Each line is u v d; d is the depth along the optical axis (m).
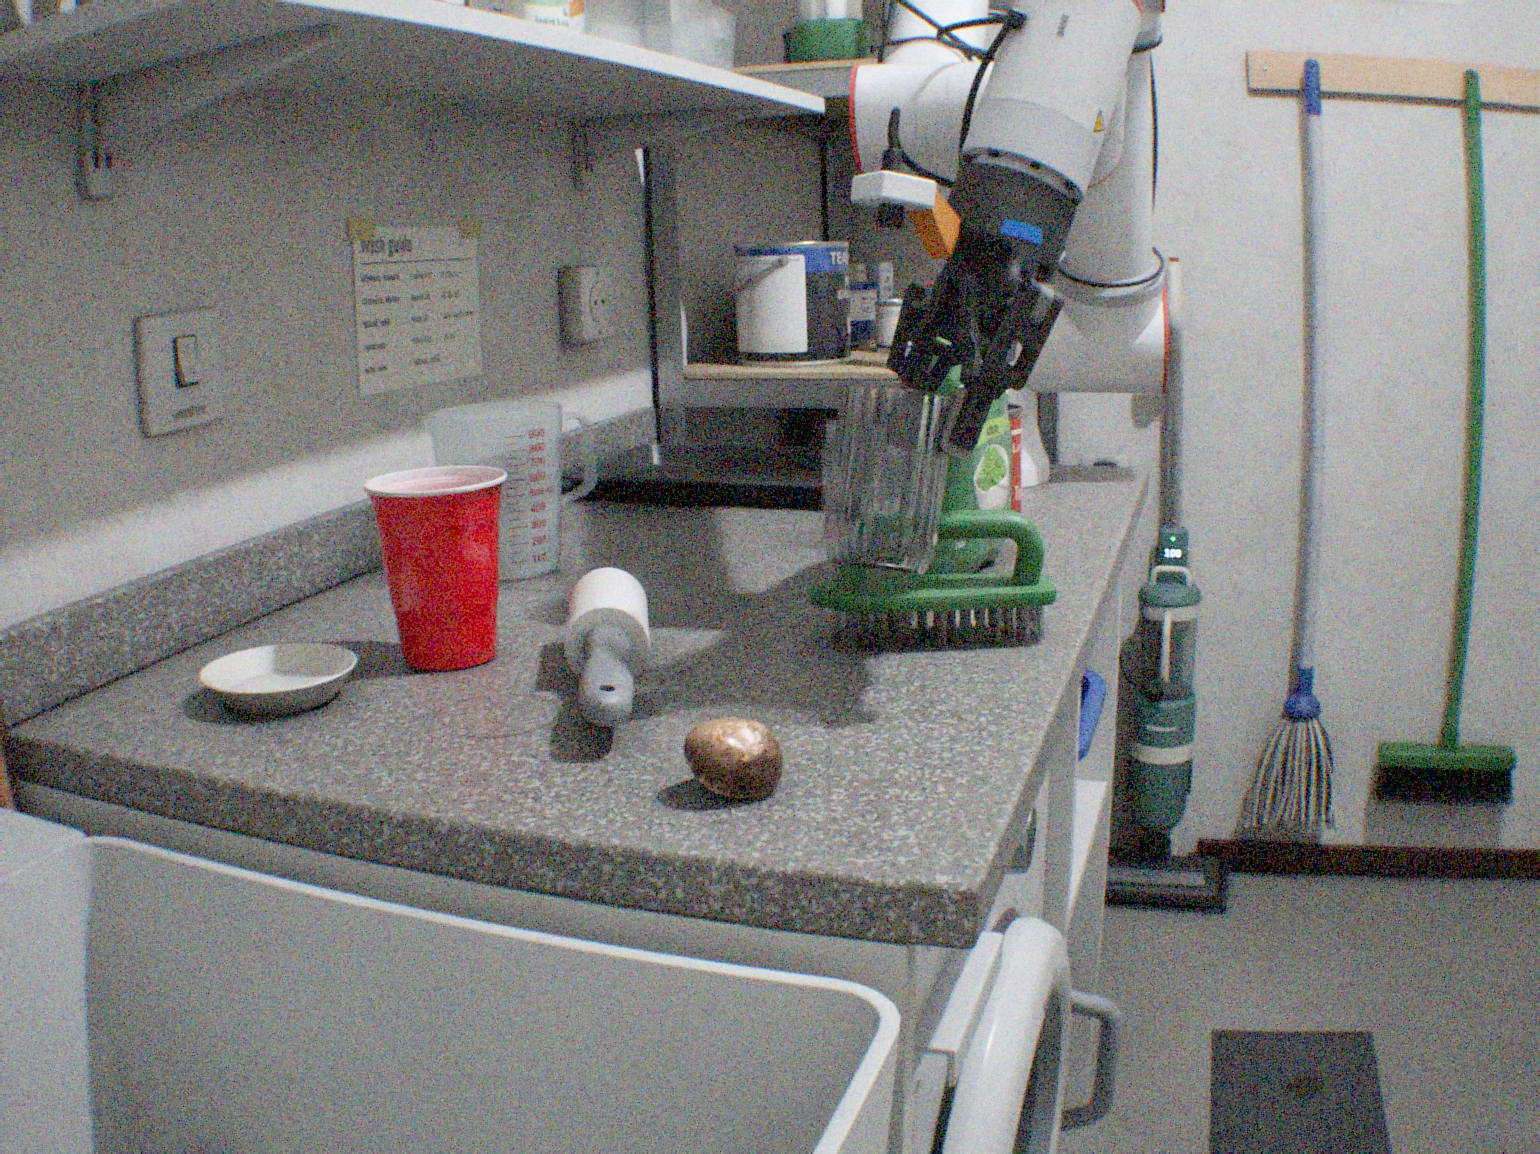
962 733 0.741
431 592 0.857
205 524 0.972
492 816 0.648
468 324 1.318
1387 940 2.109
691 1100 0.595
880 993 0.554
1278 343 2.227
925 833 0.617
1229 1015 1.951
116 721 0.780
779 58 2.151
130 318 0.879
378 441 1.188
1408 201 2.092
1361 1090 1.692
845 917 0.583
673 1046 0.592
